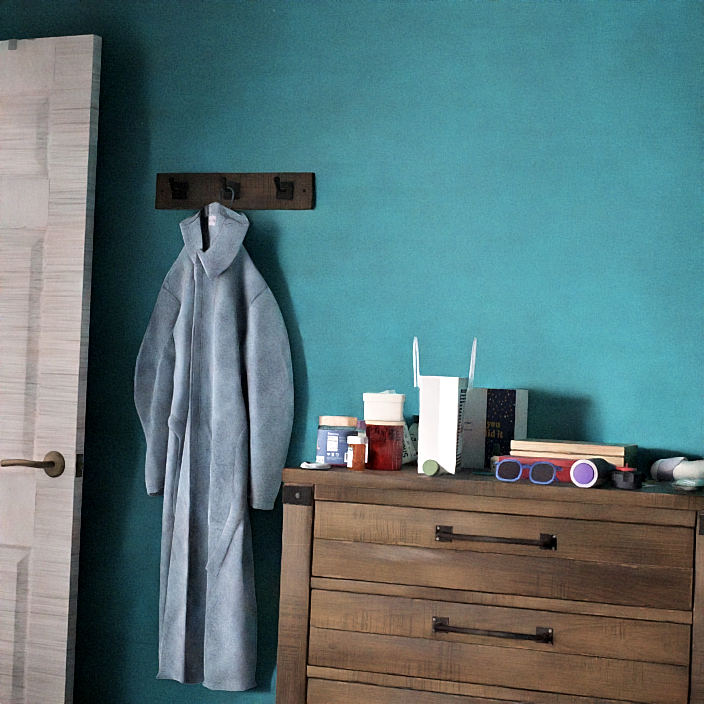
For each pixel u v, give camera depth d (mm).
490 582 3062
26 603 3810
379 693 3136
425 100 3676
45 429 3789
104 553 3943
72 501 3747
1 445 3849
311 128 3776
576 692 2997
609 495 2978
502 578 3054
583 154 3541
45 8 4045
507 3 3613
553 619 3017
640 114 3498
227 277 3683
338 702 3167
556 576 3017
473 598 3075
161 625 3796
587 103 3541
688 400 3445
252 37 3837
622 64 3515
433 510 3107
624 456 3244
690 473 3154
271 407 3688
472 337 3621
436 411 3240
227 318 3669
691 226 3452
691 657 2925
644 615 2957
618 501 2972
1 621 3833
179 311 3792
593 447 3247
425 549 3111
